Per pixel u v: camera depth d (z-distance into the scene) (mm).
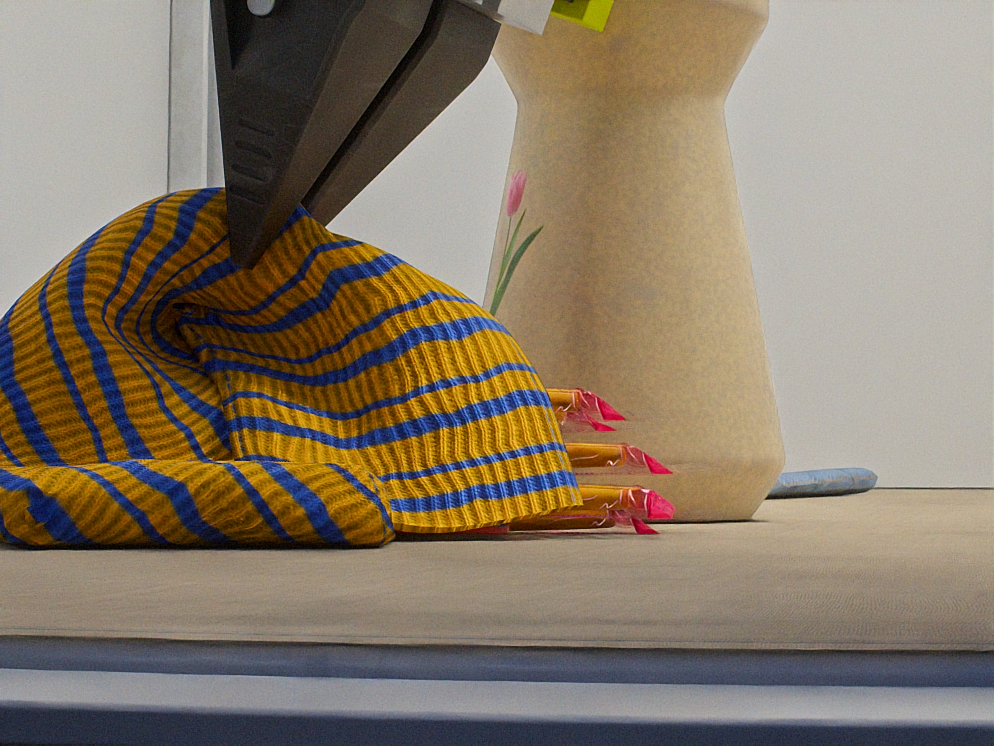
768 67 1051
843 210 1045
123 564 401
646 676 245
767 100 1051
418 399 513
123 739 221
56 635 255
